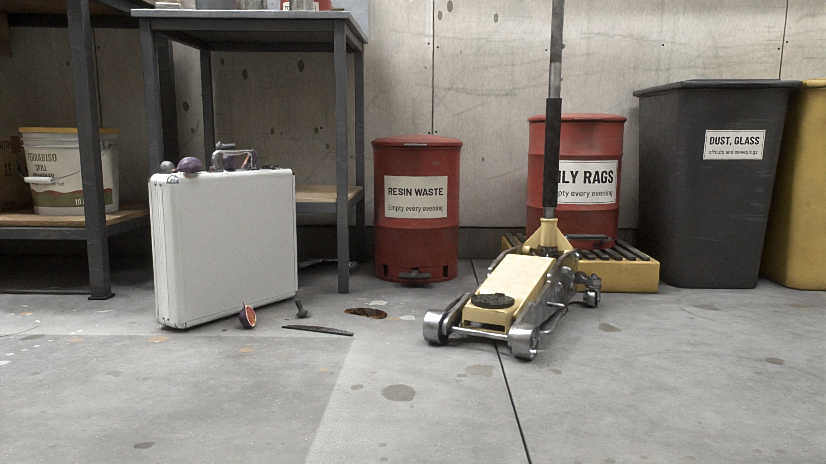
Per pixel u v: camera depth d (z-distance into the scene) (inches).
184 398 45.82
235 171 65.19
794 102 76.66
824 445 39.74
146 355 54.56
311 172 94.86
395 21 91.11
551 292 62.94
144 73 72.08
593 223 79.89
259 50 89.08
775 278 82.29
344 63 71.30
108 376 49.94
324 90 92.91
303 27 70.91
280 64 92.50
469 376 50.07
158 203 59.09
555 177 70.44
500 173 94.07
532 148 82.71
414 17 90.96
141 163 95.34
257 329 61.72
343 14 69.90
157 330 61.36
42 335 59.90
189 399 45.65
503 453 38.15
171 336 59.58
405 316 66.26
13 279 82.18
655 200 84.10
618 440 39.91
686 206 77.00
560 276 65.46
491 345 57.38
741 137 75.08
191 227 59.86
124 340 58.45
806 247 77.45
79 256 97.19
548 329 62.18
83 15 67.89
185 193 58.98
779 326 63.87
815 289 78.39
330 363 52.72
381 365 52.31
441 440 39.68
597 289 69.54
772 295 76.03
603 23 90.36
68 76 93.61
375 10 90.95
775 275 82.26
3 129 95.10
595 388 47.93
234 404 44.81
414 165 78.07
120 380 49.14
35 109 94.50
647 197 87.02
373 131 93.65
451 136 93.41
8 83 94.02
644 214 88.45
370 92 92.77
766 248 84.29
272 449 38.51
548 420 42.55
